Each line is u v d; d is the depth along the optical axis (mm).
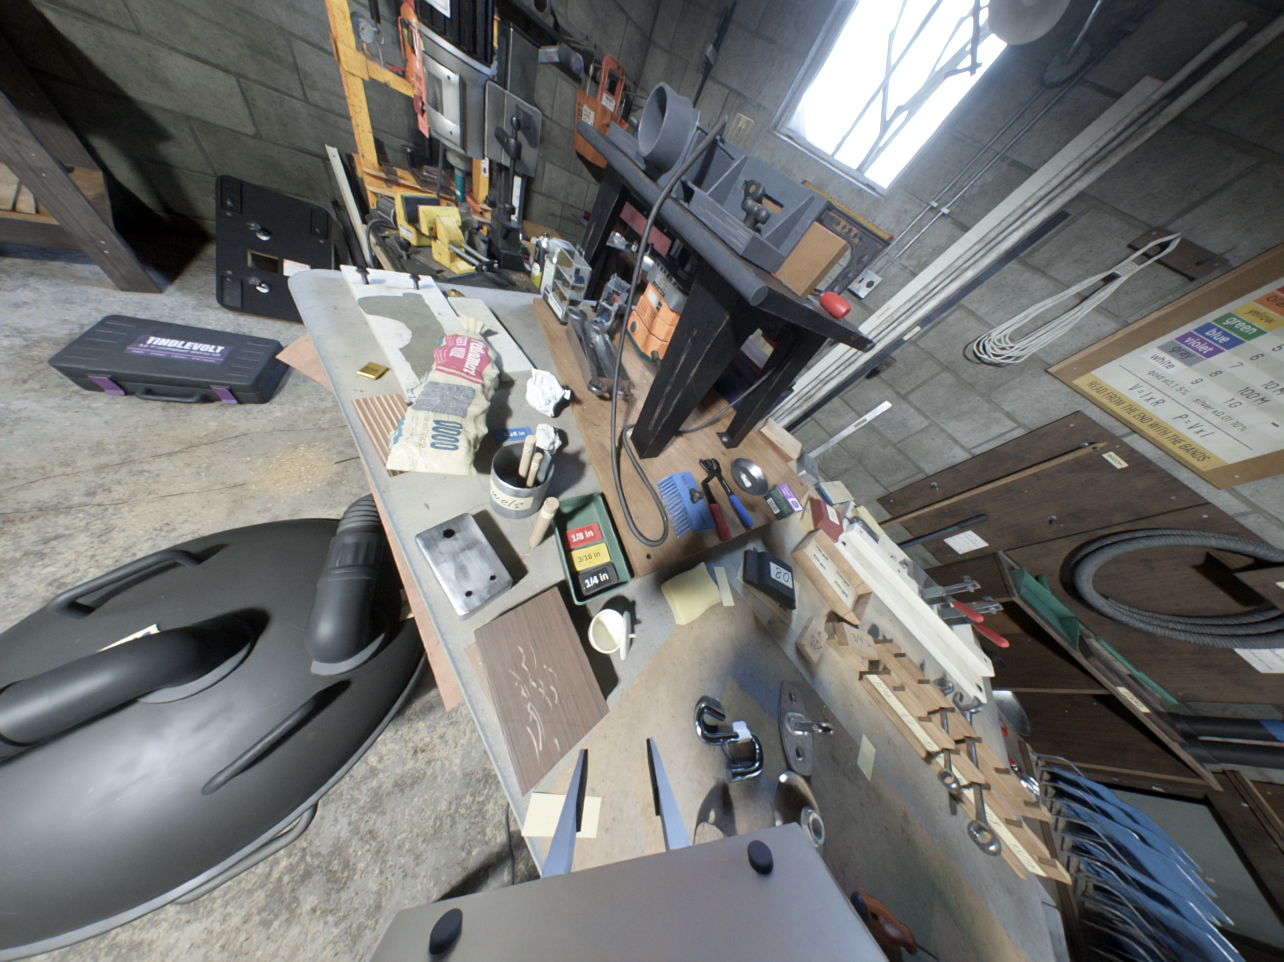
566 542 395
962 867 382
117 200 1168
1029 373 1215
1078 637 1194
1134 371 1048
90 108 1052
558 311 700
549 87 1716
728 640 424
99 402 900
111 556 741
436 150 1640
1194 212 904
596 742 291
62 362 837
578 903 63
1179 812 1198
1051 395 1194
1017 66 1028
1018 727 1424
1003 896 383
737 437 684
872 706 471
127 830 305
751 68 1528
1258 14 777
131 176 1189
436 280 713
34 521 721
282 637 416
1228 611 1061
